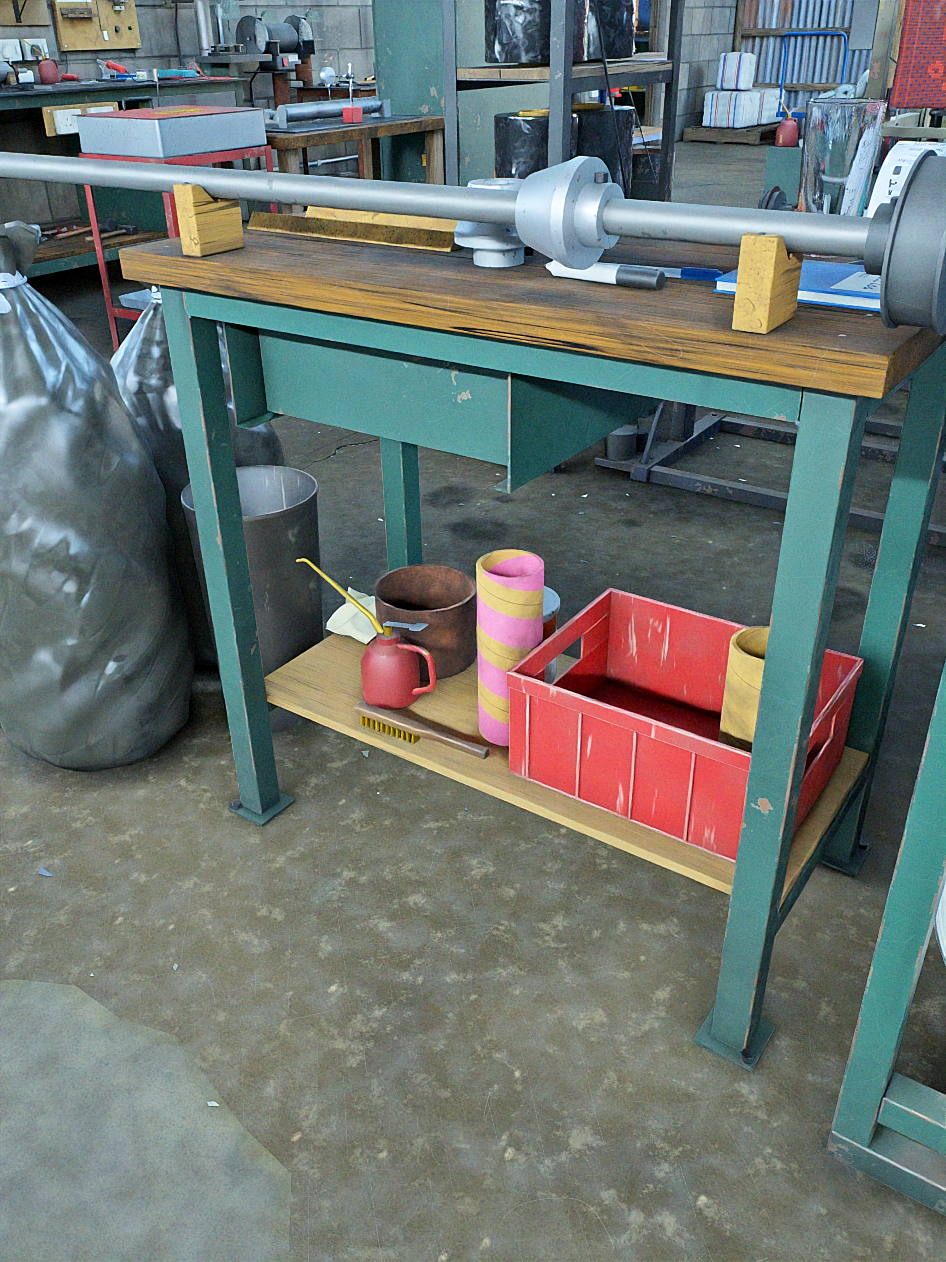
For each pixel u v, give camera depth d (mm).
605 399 1290
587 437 1278
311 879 1538
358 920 1466
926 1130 1056
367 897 1505
